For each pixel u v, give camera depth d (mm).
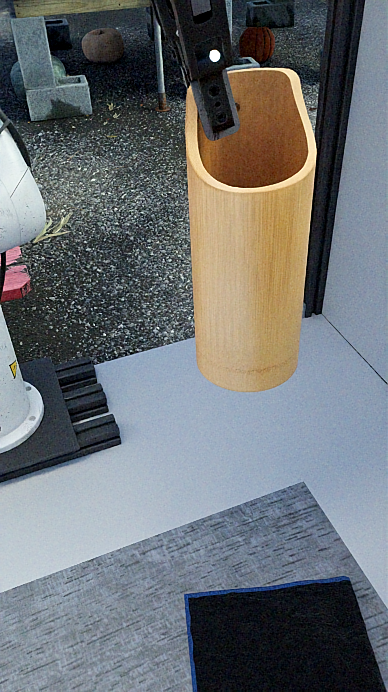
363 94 716
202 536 659
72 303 2378
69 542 659
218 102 357
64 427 738
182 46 314
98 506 693
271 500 691
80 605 604
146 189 3120
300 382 838
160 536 660
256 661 555
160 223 2842
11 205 581
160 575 626
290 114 380
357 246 811
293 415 791
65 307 2363
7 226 586
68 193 3119
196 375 855
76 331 2246
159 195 3073
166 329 2233
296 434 766
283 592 601
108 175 3260
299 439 760
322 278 906
